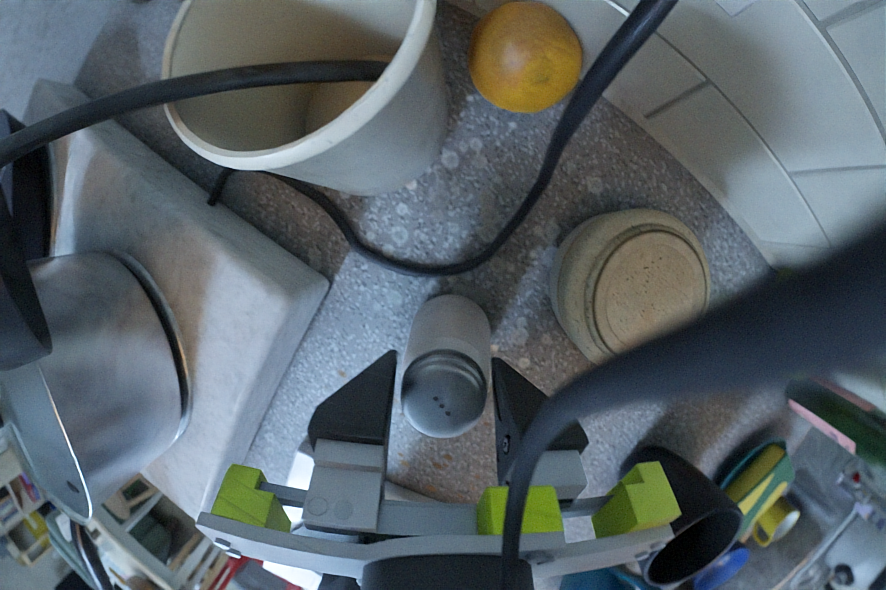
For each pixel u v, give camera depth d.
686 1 0.091
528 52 0.147
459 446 0.268
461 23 0.204
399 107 0.109
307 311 0.218
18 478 1.260
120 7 0.205
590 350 0.189
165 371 0.167
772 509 0.396
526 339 0.246
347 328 0.255
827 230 0.126
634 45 0.060
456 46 0.208
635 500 0.091
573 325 0.190
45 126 0.051
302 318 0.216
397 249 0.240
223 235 0.186
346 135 0.097
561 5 0.149
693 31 0.104
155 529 1.391
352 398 0.120
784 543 0.369
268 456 0.288
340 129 0.093
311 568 0.090
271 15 0.129
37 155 0.150
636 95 0.186
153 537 1.334
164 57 0.090
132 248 0.177
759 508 0.212
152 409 0.153
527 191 0.226
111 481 0.119
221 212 0.214
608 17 0.136
